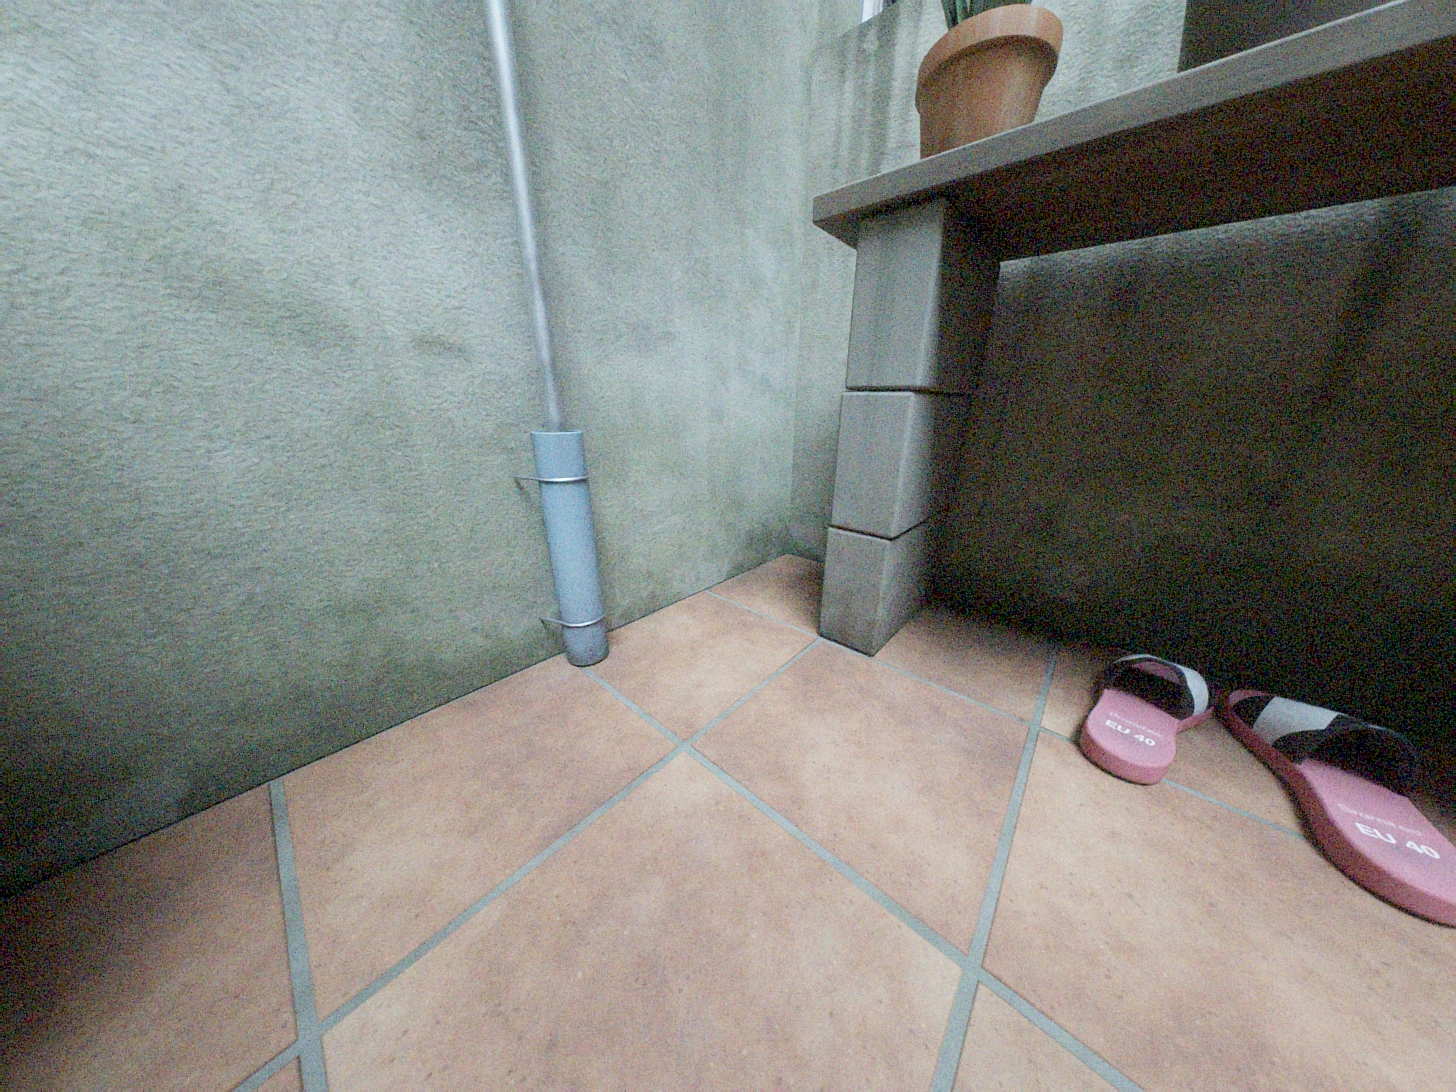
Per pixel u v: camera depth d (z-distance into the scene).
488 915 0.309
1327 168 0.374
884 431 0.530
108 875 0.330
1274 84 0.284
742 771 0.433
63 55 0.261
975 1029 0.257
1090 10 0.522
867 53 0.684
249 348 0.342
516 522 0.536
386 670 0.467
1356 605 0.508
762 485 0.917
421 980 0.274
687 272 0.644
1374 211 0.435
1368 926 0.312
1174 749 0.433
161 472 0.324
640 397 0.632
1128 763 0.420
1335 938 0.304
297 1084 0.232
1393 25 0.254
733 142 0.652
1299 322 0.482
